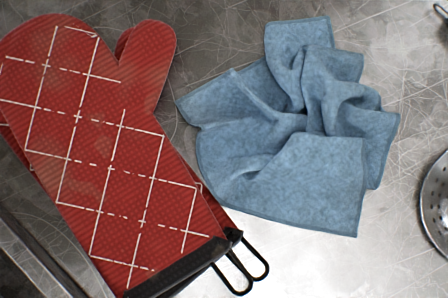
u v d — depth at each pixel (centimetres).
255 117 93.7
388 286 92.7
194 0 97.6
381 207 94.1
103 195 89.6
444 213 93.2
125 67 91.8
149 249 88.5
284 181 92.8
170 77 96.2
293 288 92.7
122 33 95.4
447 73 96.4
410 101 95.9
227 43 96.8
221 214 92.0
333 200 93.6
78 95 91.2
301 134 91.0
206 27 97.1
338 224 93.5
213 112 95.2
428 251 93.3
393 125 93.1
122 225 89.0
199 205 89.7
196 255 88.5
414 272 93.0
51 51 92.1
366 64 96.5
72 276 92.7
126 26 97.1
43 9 97.3
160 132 91.1
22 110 91.0
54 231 93.5
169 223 89.2
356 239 93.5
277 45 95.0
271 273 92.9
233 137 94.8
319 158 91.0
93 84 91.4
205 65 96.4
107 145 90.3
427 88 96.1
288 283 92.7
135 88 91.3
